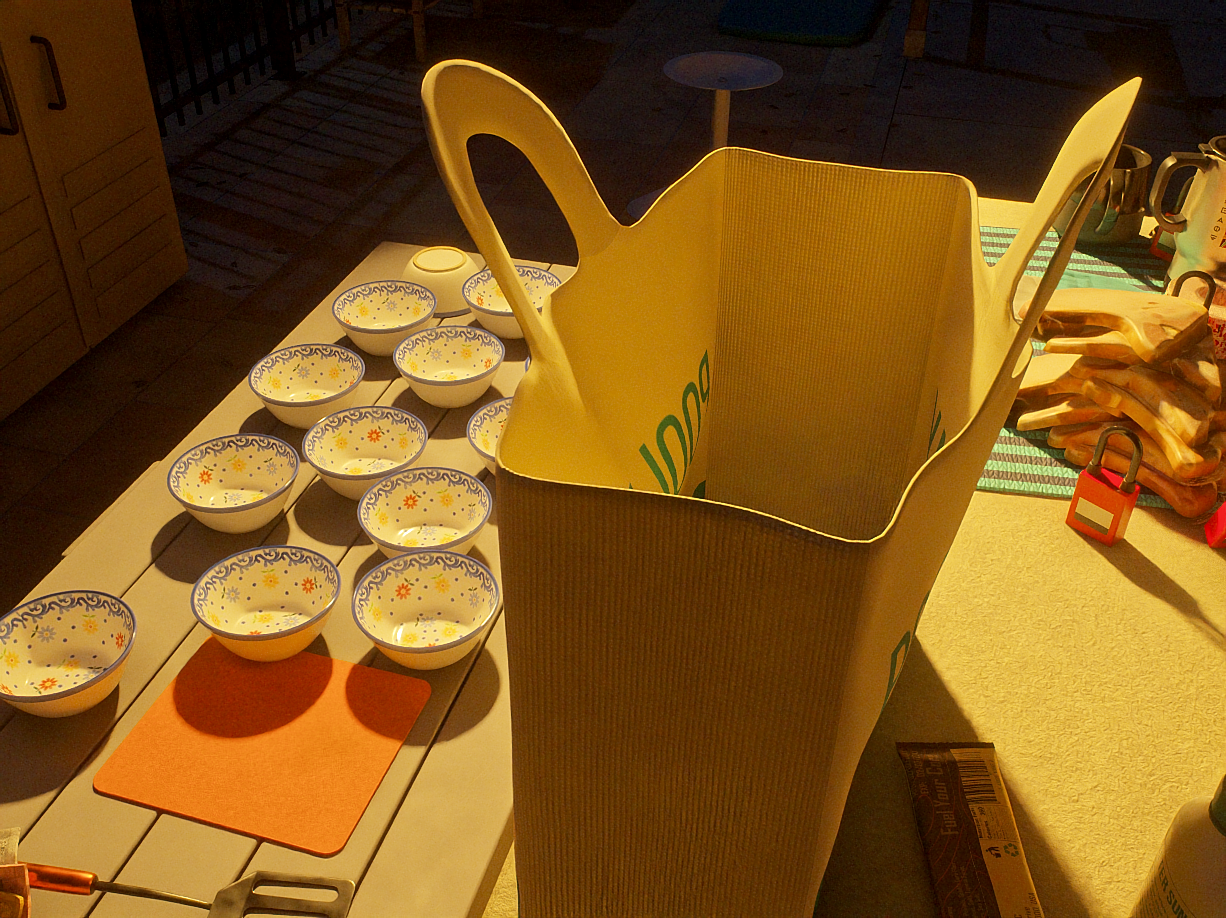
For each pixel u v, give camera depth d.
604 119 4.193
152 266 2.977
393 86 4.459
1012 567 0.893
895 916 0.656
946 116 4.250
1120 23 5.205
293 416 1.531
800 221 0.726
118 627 1.210
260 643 1.168
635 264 0.661
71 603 1.219
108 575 1.333
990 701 0.784
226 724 1.155
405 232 3.437
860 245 0.720
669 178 3.770
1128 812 0.713
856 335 0.757
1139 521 0.939
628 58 4.750
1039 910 0.643
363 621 1.205
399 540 1.370
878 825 0.704
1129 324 0.981
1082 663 0.813
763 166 0.714
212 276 3.205
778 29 4.944
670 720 0.495
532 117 0.614
